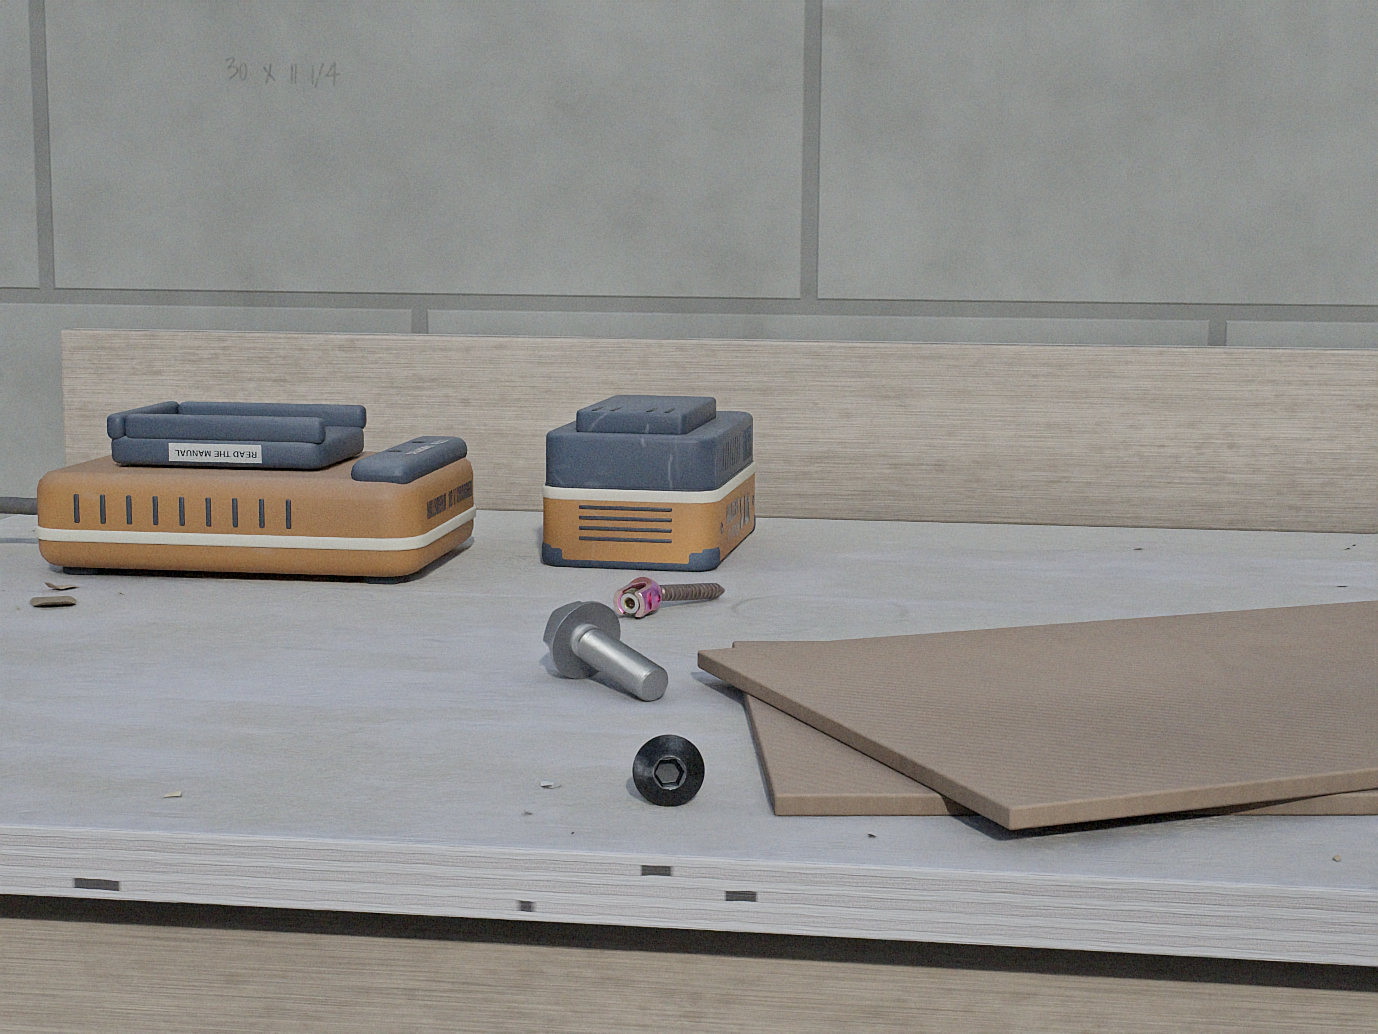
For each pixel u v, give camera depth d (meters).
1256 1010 0.536
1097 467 1.065
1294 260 1.064
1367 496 1.049
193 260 1.141
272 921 0.569
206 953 0.573
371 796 0.570
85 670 0.723
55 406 1.163
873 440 1.078
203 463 0.907
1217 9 1.053
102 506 0.889
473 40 1.104
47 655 0.746
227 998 0.574
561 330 1.119
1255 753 0.575
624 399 0.986
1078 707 0.627
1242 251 1.067
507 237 1.116
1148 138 1.066
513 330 1.123
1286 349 1.046
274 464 0.903
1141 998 0.540
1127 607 0.851
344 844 0.531
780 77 1.086
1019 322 1.087
